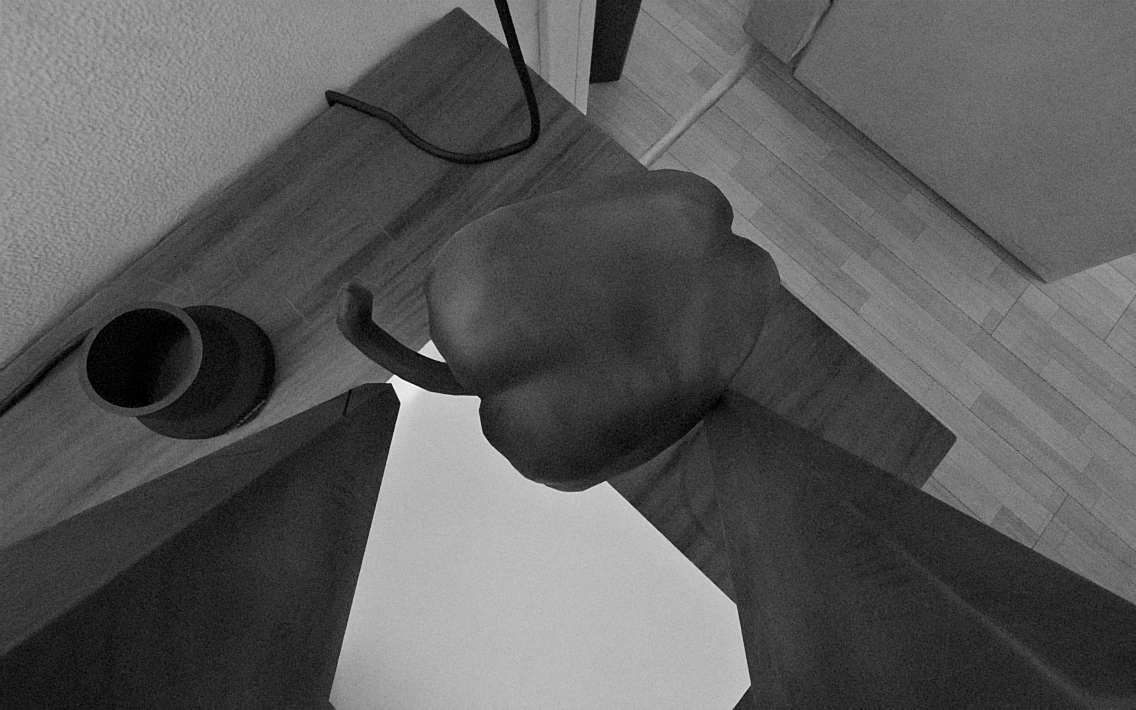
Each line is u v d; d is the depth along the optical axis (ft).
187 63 0.879
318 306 1.011
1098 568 3.877
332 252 1.035
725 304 0.366
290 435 0.285
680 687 0.908
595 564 0.941
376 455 0.381
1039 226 4.014
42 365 0.943
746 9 4.727
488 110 1.121
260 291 1.010
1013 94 3.476
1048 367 4.184
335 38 1.059
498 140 1.108
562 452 0.327
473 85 1.132
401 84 1.121
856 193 4.405
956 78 3.653
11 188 0.812
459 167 1.090
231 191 1.049
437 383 0.405
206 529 0.197
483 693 0.888
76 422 0.941
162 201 1.022
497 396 0.333
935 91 3.819
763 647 0.307
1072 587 0.167
